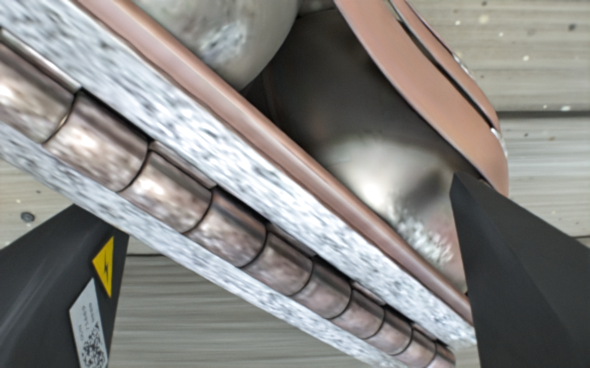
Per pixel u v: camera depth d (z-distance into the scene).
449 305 0.115
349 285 0.104
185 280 0.250
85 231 0.085
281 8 0.088
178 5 0.071
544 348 0.066
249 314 0.238
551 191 0.232
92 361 0.083
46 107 0.062
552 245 0.079
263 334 0.231
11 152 0.074
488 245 0.088
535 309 0.069
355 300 0.103
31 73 0.061
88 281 0.084
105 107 0.072
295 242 0.093
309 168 0.081
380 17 0.097
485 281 0.089
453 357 0.132
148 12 0.069
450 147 0.114
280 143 0.077
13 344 0.059
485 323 0.088
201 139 0.073
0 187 0.222
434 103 0.109
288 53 0.121
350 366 0.220
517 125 0.200
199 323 0.235
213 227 0.080
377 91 0.111
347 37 0.119
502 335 0.081
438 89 0.110
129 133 0.071
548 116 0.201
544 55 0.175
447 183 0.113
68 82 0.065
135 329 0.234
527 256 0.076
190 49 0.076
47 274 0.073
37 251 0.079
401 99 0.111
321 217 0.087
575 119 0.200
